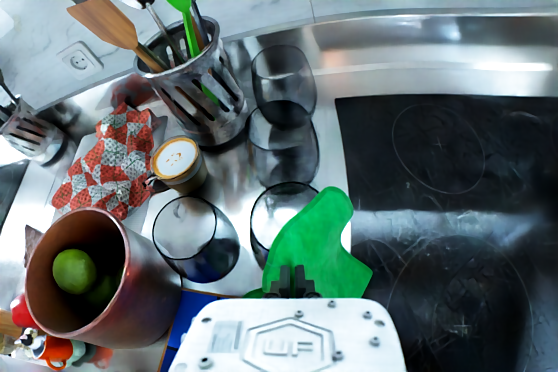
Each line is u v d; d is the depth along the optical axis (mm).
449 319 142
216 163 424
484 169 142
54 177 711
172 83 330
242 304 130
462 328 126
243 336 105
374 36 246
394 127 248
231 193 387
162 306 328
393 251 214
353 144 285
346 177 284
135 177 508
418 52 216
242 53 390
